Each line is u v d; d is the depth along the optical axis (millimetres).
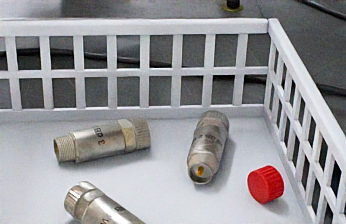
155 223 378
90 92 515
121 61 555
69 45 585
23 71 447
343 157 308
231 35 612
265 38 608
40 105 496
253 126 469
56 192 399
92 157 422
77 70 450
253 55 577
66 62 557
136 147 432
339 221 326
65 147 414
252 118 478
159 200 395
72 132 420
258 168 426
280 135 434
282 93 430
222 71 459
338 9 672
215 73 459
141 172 419
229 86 528
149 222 378
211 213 386
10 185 404
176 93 465
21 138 448
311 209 377
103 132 421
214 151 409
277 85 440
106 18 600
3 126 460
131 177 414
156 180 412
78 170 419
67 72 449
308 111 374
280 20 644
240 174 420
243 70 460
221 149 419
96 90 517
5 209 385
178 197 398
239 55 454
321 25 636
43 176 413
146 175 416
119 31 433
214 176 417
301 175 396
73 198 368
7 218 378
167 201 395
